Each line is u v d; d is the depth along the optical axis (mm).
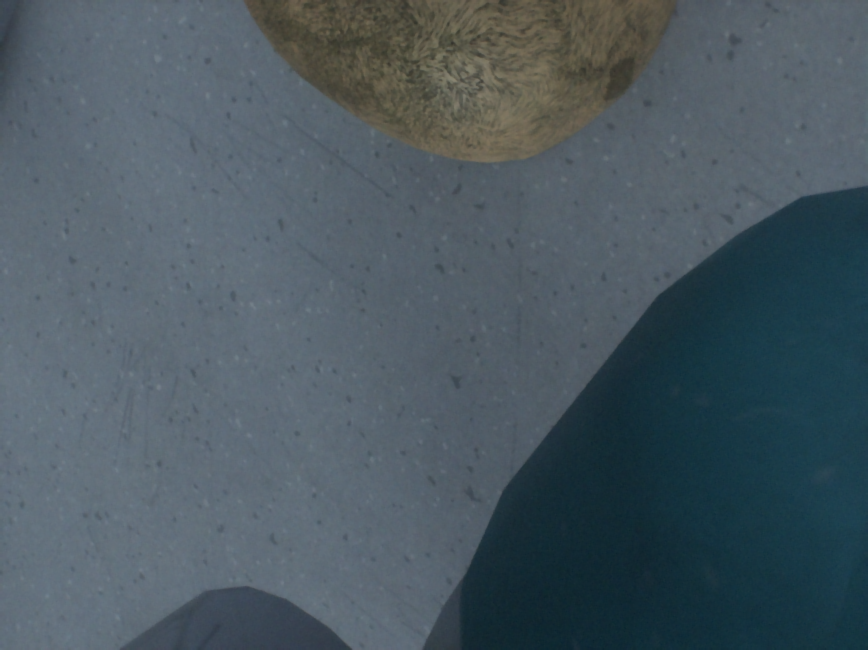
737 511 51
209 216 307
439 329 283
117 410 340
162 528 344
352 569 314
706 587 51
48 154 328
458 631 74
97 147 318
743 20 232
